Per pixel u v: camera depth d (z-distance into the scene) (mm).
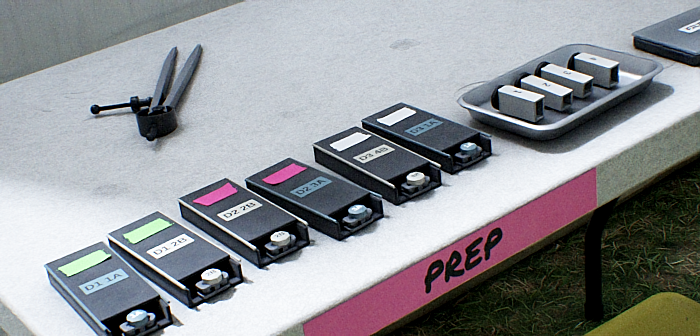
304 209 831
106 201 914
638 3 1183
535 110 931
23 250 856
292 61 1150
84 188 940
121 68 1192
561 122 895
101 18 1417
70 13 1389
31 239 870
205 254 783
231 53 1193
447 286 809
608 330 1625
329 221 811
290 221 811
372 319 771
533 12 1196
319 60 1143
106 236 825
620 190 905
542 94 957
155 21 1467
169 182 931
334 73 1106
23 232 882
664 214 2221
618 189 903
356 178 885
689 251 2091
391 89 1053
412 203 850
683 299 1669
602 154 885
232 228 812
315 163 931
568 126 911
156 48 1236
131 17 1443
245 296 761
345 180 859
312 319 736
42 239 868
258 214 826
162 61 1196
